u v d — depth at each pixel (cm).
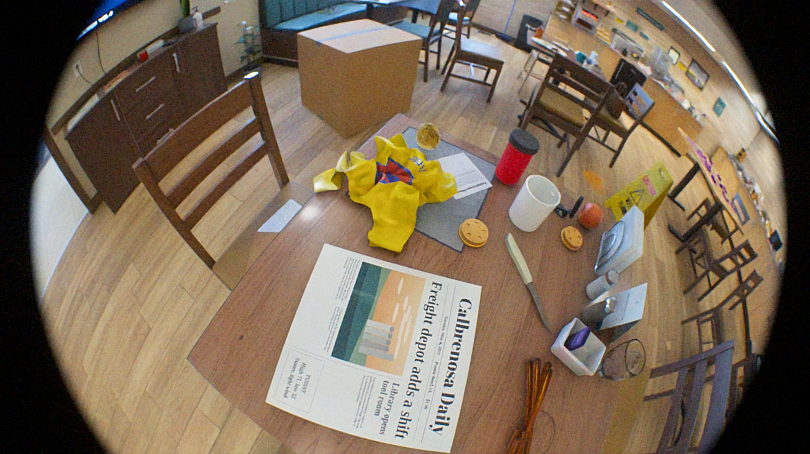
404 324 41.9
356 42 138.2
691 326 127.1
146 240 111.4
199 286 106.8
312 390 33.7
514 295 47.8
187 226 59.3
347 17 238.8
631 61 271.0
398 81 172.6
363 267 46.4
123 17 59.6
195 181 57.6
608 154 231.5
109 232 105.2
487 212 57.9
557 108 160.7
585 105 141.3
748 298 136.1
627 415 55.9
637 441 79.3
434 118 203.7
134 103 97.4
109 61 71.6
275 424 29.8
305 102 189.9
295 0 207.7
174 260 110.3
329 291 43.1
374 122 186.6
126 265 99.0
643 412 90.8
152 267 104.2
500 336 43.1
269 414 30.5
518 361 40.7
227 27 165.9
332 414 32.2
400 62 159.8
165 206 49.7
